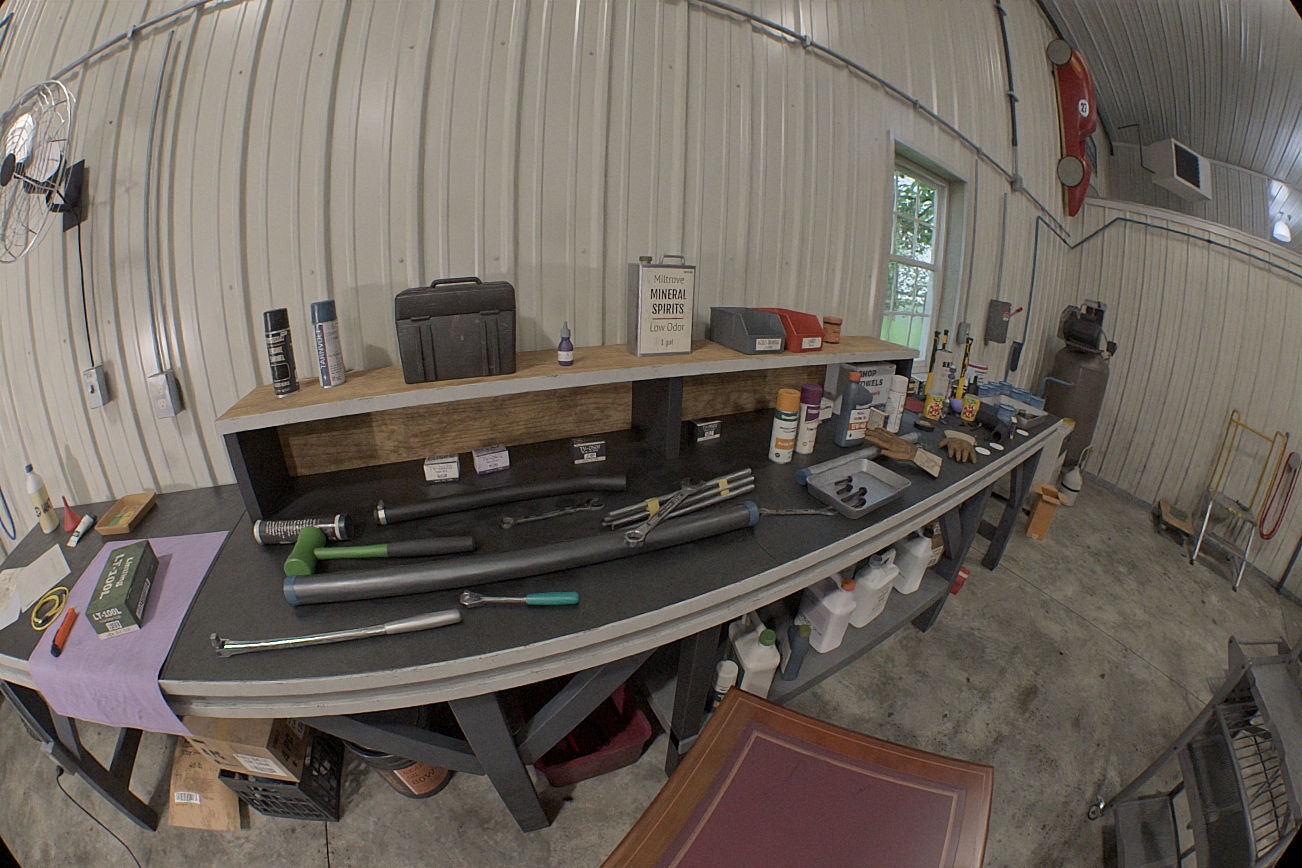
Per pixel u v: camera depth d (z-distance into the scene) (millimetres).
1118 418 2703
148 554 490
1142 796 409
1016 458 1390
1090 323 2445
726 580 740
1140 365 2410
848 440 1286
